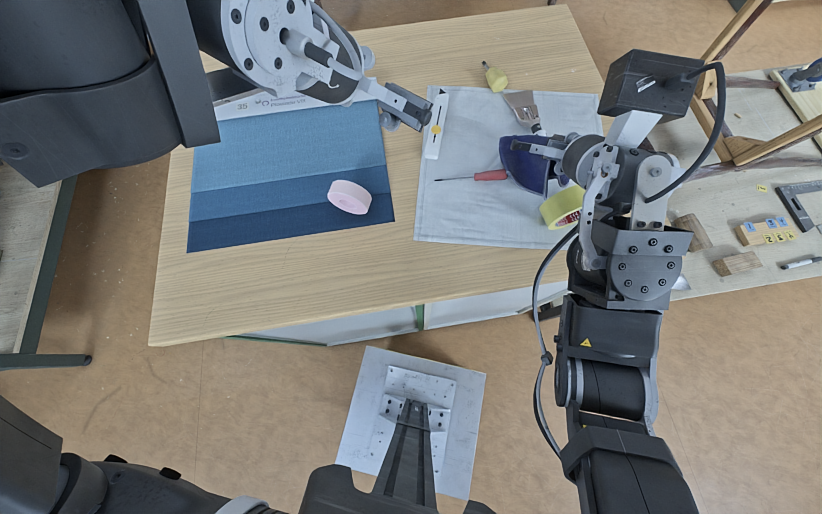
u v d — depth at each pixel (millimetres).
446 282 477
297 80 200
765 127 987
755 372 1260
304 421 1226
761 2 738
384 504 192
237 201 526
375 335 1254
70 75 107
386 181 534
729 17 1927
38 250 1186
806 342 1295
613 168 257
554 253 359
